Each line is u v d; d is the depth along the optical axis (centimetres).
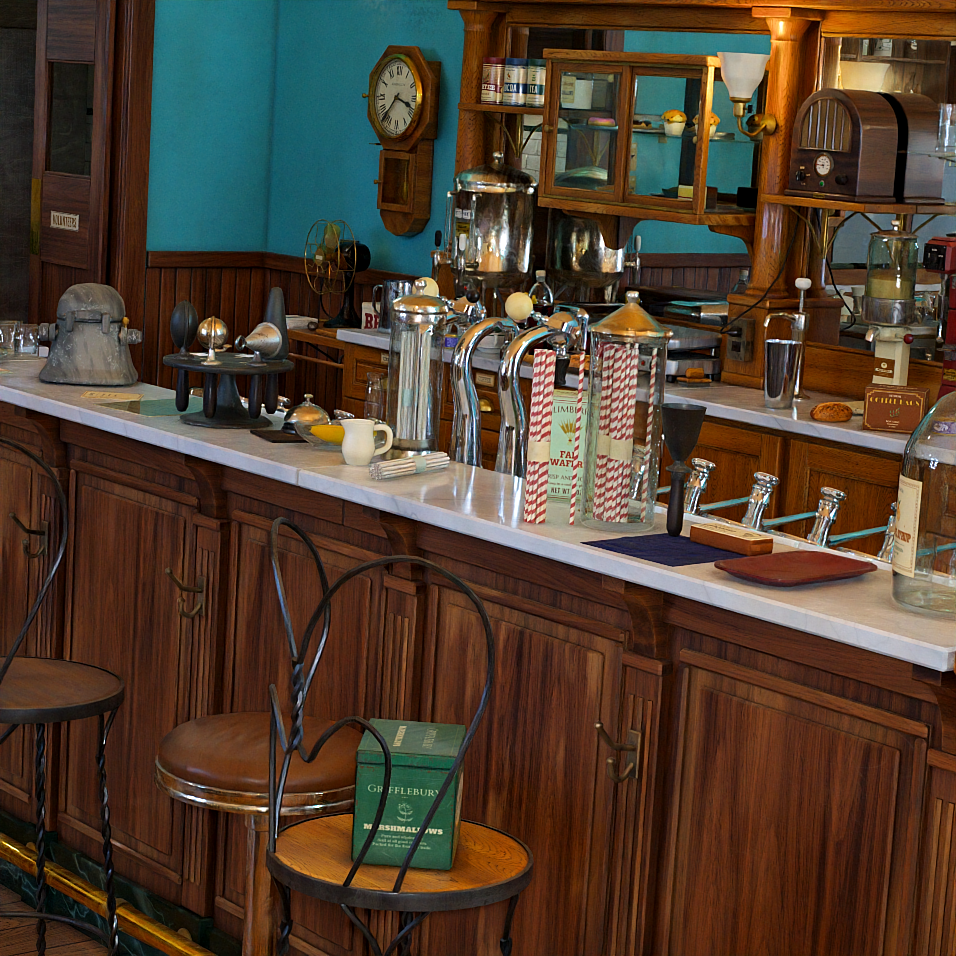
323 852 317.9
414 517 384.4
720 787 349.0
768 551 356.0
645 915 361.8
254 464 418.8
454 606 395.1
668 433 362.1
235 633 446.7
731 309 703.0
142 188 880.1
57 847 499.8
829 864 333.2
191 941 432.0
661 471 677.4
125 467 474.6
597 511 373.8
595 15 762.5
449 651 396.3
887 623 314.6
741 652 345.8
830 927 333.7
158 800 469.5
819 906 335.1
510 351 415.7
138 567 470.7
